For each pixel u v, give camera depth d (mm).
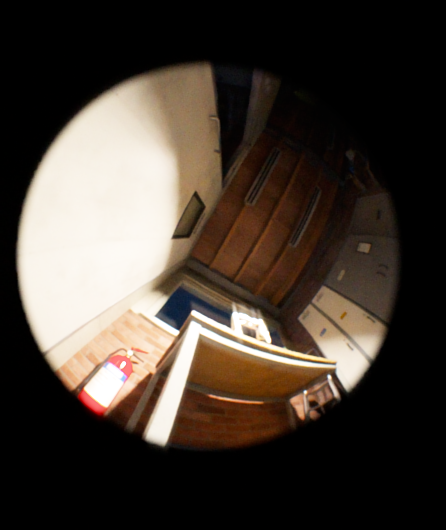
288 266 2314
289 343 1451
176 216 732
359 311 529
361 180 828
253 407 420
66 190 113
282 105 1374
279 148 1670
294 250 2232
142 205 391
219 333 354
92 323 402
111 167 189
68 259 182
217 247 2446
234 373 405
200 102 228
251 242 2336
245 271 2464
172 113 203
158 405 95
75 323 237
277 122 1613
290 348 1324
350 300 695
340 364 407
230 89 588
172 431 173
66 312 194
